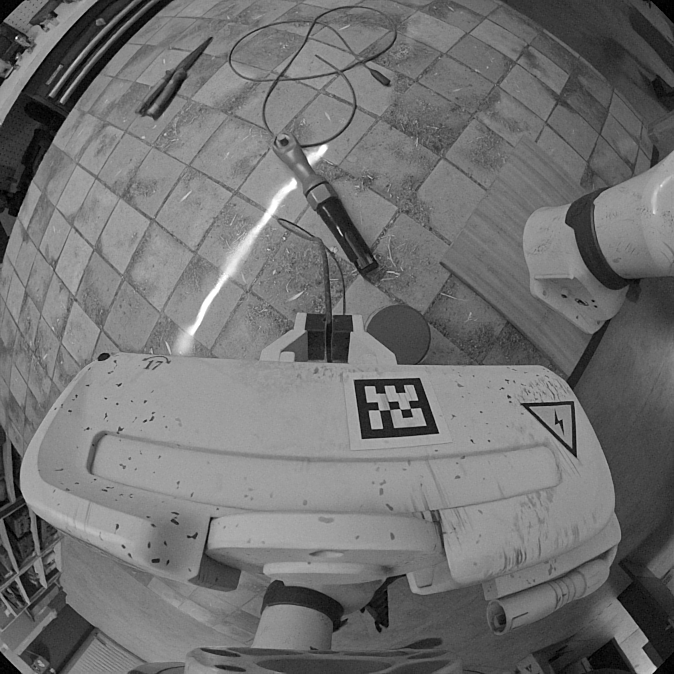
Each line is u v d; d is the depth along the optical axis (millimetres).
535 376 96
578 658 1557
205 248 407
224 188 395
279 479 66
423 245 387
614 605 1386
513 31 314
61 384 458
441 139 366
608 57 868
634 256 180
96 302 430
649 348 1136
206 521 53
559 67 317
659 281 1084
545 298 359
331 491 65
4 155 533
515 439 74
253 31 351
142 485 59
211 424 75
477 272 370
